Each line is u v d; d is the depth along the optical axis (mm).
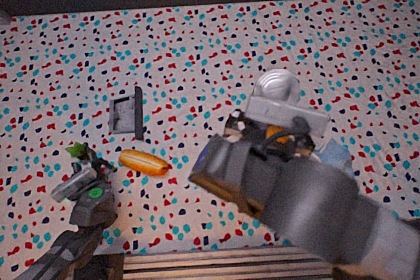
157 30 792
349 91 714
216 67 746
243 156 172
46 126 697
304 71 736
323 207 133
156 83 733
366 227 138
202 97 716
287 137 250
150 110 706
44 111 711
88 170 459
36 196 638
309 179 142
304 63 745
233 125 325
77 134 688
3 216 624
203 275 553
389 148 660
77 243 396
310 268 554
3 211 628
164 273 551
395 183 632
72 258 373
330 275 560
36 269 336
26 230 613
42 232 611
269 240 596
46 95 727
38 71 753
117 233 607
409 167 644
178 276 553
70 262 359
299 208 136
